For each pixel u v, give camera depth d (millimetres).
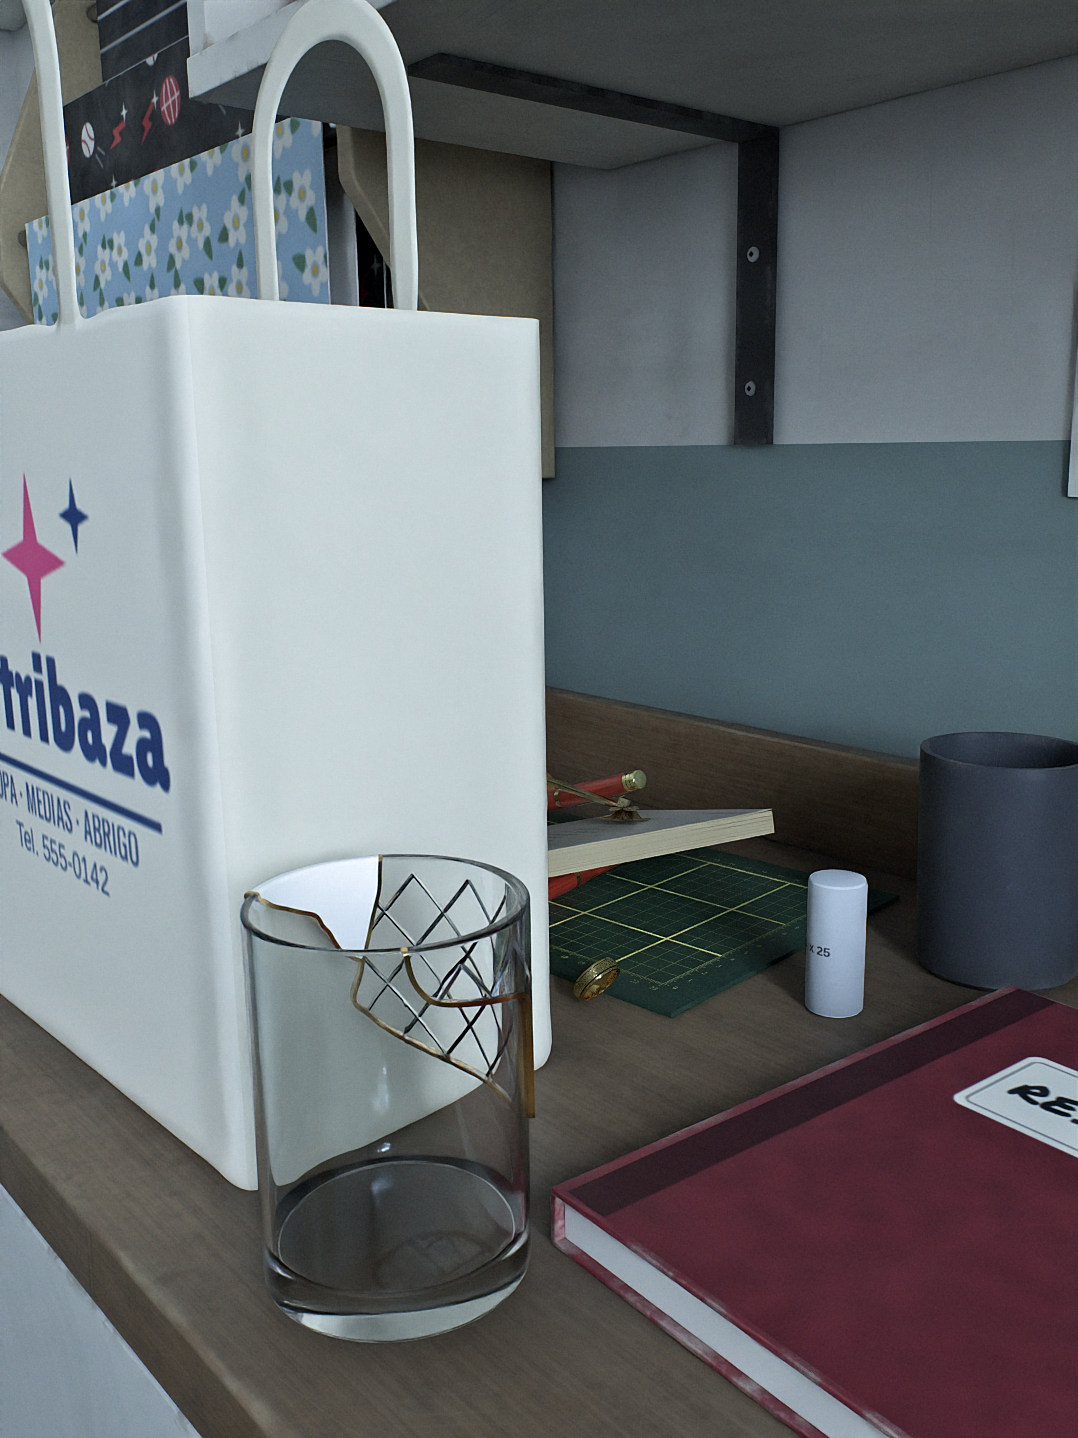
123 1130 430
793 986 536
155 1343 349
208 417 346
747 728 744
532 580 431
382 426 384
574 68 565
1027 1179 361
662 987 531
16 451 438
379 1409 303
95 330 379
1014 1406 276
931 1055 435
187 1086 412
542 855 453
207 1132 404
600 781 676
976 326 610
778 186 685
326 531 376
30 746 469
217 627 357
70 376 397
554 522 861
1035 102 573
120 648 399
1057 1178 361
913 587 657
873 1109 400
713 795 761
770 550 724
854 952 500
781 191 684
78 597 417
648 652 811
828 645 703
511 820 441
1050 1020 459
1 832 507
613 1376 313
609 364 801
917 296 632
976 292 608
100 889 440
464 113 638
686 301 745
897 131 627
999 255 596
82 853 448
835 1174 365
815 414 688
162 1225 377
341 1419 300
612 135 688
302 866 387
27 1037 499
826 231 666
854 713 696
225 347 345
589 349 812
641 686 820
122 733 408
